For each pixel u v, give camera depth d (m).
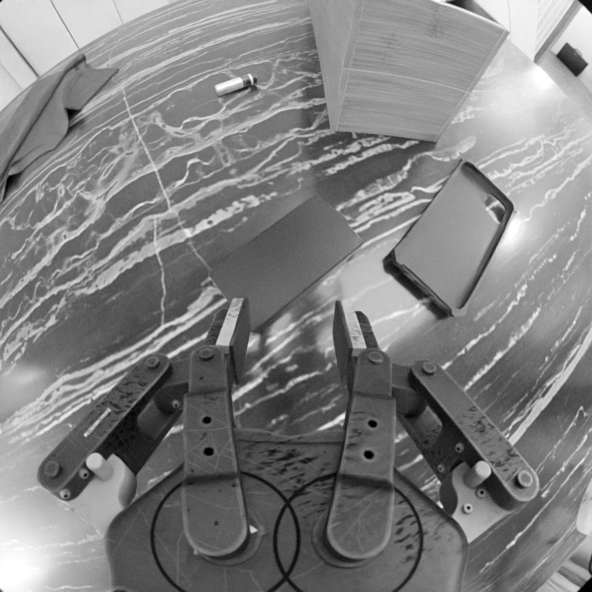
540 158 0.260
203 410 0.064
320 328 0.214
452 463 0.063
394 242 0.229
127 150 0.248
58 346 0.207
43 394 0.197
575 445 0.187
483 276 0.208
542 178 0.253
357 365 0.086
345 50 0.155
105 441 0.057
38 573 0.140
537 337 0.213
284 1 0.322
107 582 0.154
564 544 0.153
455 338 0.213
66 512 0.172
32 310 0.213
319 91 0.264
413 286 0.222
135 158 0.245
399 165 0.245
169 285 0.220
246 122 0.253
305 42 0.287
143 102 0.263
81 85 0.276
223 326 0.106
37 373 0.201
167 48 0.289
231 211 0.232
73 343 0.208
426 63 0.155
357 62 0.165
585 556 0.257
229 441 0.057
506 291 0.222
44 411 0.194
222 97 0.261
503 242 0.232
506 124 0.269
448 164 0.248
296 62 0.276
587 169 0.267
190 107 0.259
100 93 0.272
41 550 0.153
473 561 0.166
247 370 0.208
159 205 0.234
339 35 0.164
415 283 0.213
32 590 0.126
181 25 0.306
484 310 0.218
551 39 0.784
